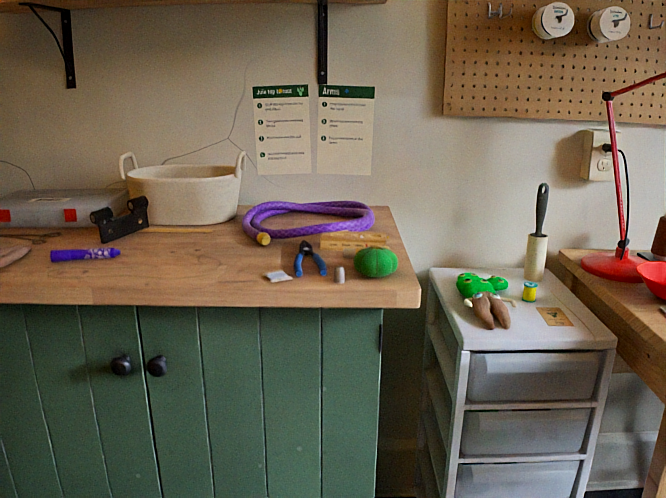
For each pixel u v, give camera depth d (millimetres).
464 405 1068
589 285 1194
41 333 930
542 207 1255
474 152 1327
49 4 1097
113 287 849
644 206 1366
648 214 1372
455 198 1363
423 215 1377
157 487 1032
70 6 1155
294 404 971
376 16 1230
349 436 991
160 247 1030
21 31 1235
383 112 1299
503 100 1265
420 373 1516
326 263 952
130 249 1018
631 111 1268
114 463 1015
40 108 1293
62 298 854
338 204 1273
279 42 1249
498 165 1337
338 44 1250
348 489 1030
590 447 1102
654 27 1183
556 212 1373
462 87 1256
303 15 1230
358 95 1286
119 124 1307
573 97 1260
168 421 984
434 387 1363
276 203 1230
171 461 1012
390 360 1504
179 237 1090
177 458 1009
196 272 907
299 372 950
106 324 924
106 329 927
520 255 1409
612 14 1123
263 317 918
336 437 992
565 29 1133
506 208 1370
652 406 1555
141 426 988
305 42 1249
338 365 946
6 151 1326
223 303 856
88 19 1230
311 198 1364
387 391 1534
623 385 1531
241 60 1262
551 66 1261
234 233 1117
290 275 897
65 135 1314
